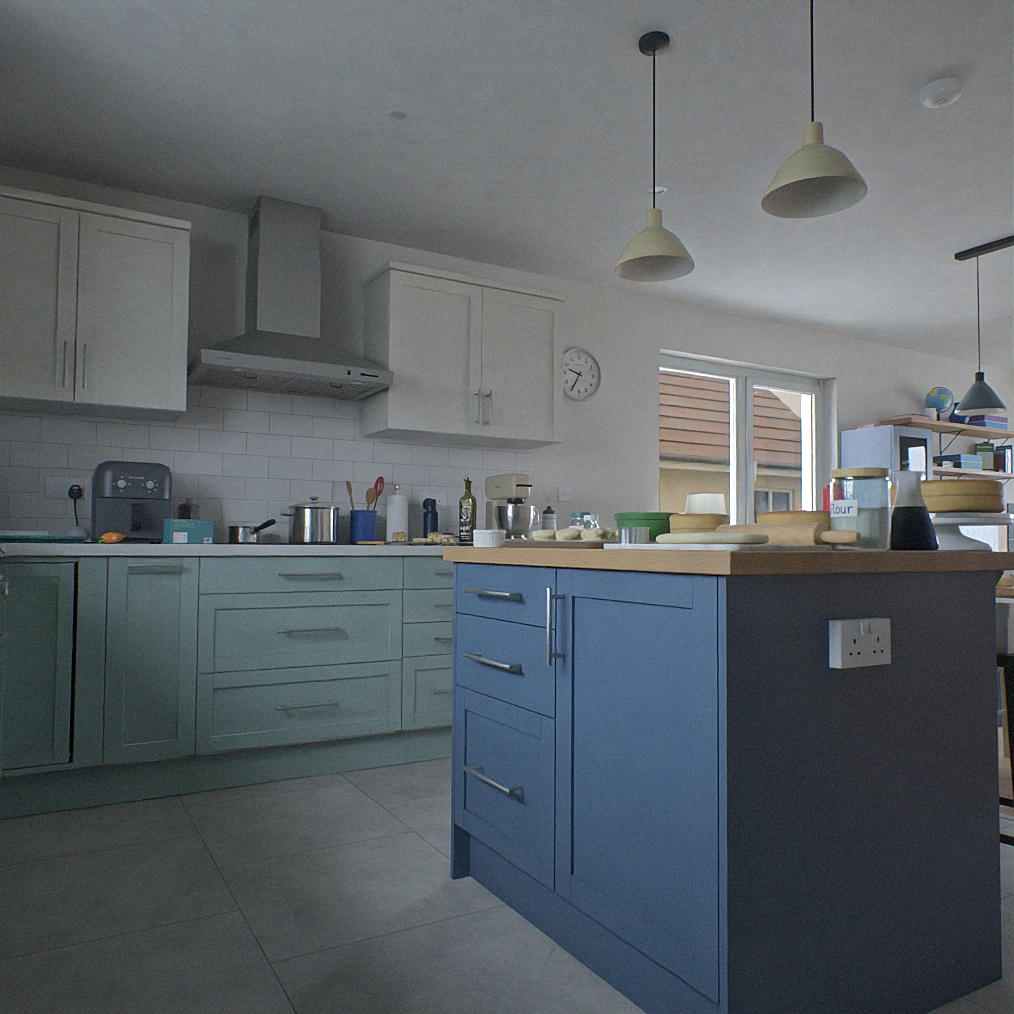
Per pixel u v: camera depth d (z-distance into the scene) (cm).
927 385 618.1
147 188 340.1
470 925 195.2
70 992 165.0
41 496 322.3
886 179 326.7
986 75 254.3
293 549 310.5
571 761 174.6
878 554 152.3
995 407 387.1
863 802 152.3
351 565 323.9
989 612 174.9
